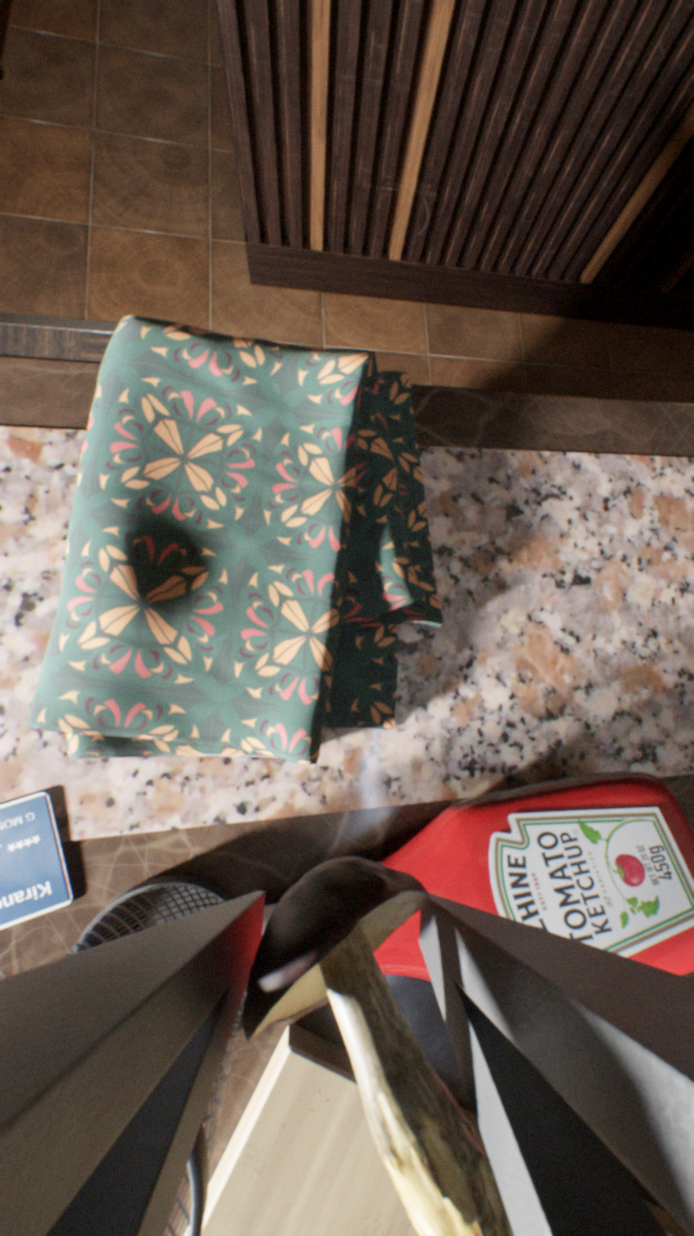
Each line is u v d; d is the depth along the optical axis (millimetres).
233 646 198
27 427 212
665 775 241
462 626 234
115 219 1099
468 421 255
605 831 174
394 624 226
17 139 1087
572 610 247
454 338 1218
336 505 208
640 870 167
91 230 1083
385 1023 59
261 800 203
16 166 1075
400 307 1203
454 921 66
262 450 212
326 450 213
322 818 207
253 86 786
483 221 1012
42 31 1146
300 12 704
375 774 214
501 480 252
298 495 211
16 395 214
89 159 1112
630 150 892
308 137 862
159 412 201
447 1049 201
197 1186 98
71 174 1097
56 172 1091
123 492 194
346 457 212
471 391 259
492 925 60
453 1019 64
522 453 257
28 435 211
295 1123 173
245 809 202
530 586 245
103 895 187
